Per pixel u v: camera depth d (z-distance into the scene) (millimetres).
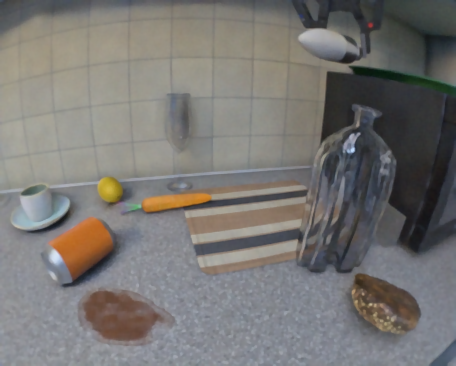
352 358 218
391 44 646
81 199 549
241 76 607
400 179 395
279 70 620
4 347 184
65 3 420
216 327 276
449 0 298
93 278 333
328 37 261
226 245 420
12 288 278
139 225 468
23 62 449
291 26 574
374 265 361
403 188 388
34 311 253
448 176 292
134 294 316
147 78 558
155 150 636
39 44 445
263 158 714
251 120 661
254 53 588
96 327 256
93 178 624
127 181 660
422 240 342
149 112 594
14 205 502
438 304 256
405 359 195
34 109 509
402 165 387
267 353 240
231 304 310
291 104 666
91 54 498
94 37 483
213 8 519
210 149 669
